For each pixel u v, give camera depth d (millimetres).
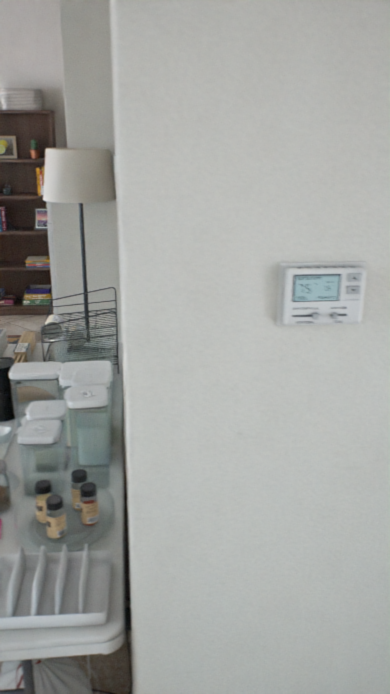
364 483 1150
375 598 1245
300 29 881
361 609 1251
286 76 900
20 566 1378
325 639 1267
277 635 1249
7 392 2117
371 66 908
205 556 1165
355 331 1046
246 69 891
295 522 1162
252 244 977
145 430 1064
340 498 1155
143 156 915
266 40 881
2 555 1493
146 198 936
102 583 1399
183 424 1069
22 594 1364
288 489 1136
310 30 883
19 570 1367
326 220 977
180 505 1122
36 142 5507
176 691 1269
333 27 885
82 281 3689
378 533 1192
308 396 1077
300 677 1294
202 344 1024
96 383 1780
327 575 1212
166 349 1019
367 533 1189
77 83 3330
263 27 875
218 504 1130
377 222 987
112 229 3607
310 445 1110
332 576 1214
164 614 1200
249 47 882
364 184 965
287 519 1158
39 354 2784
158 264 971
